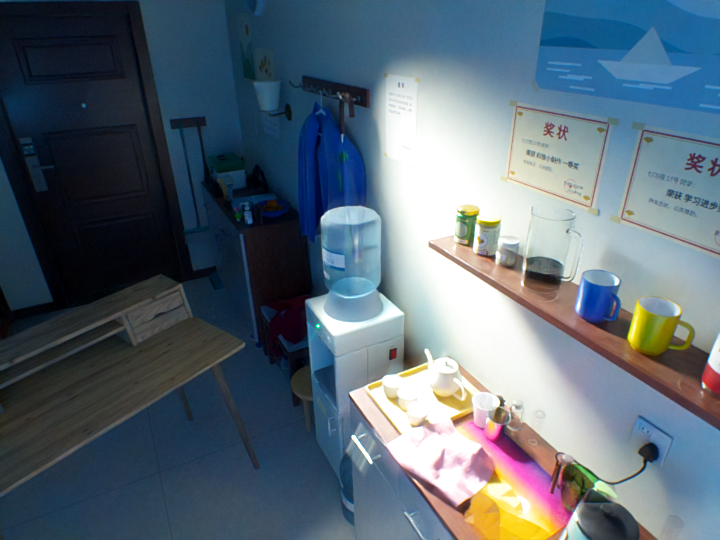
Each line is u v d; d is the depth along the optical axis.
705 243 0.897
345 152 2.034
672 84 0.881
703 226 0.893
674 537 1.109
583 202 1.120
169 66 3.380
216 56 3.499
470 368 1.708
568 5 1.030
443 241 1.434
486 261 1.311
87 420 1.624
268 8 2.632
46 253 3.486
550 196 1.203
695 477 1.027
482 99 1.335
